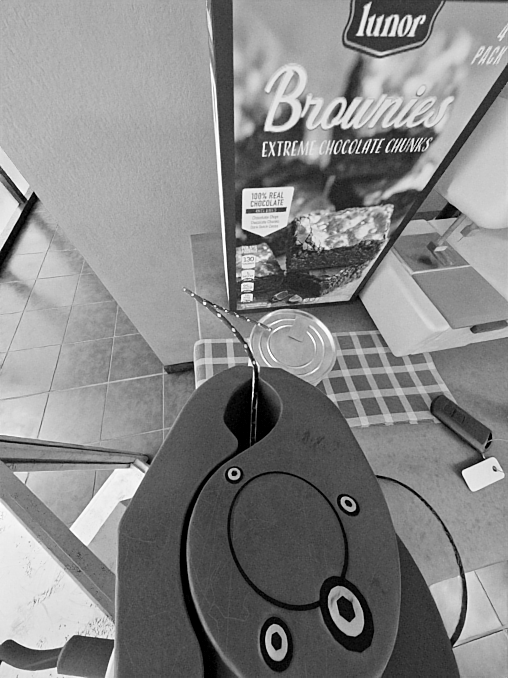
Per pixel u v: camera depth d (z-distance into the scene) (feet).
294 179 0.605
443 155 0.600
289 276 0.926
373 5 0.382
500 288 0.907
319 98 0.473
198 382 0.938
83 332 3.899
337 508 0.170
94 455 1.806
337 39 0.409
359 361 0.989
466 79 0.477
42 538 0.766
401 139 0.556
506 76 0.481
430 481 0.767
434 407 0.857
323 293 1.053
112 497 2.324
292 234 0.753
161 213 1.444
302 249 0.813
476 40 0.431
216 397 0.307
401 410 0.881
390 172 0.621
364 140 0.548
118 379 3.477
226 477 0.192
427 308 0.843
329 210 0.695
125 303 2.078
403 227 0.786
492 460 0.791
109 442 3.022
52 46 0.846
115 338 3.849
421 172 0.631
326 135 0.530
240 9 0.369
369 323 1.104
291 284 0.970
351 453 0.220
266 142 0.527
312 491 0.183
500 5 0.399
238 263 0.832
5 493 0.844
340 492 0.182
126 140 1.111
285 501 0.174
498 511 0.729
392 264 0.965
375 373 0.961
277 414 0.322
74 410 3.226
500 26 0.420
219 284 1.216
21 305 4.171
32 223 5.452
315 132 0.522
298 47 0.411
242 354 0.995
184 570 0.164
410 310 0.877
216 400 0.299
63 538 0.833
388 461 0.796
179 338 2.775
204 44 0.907
